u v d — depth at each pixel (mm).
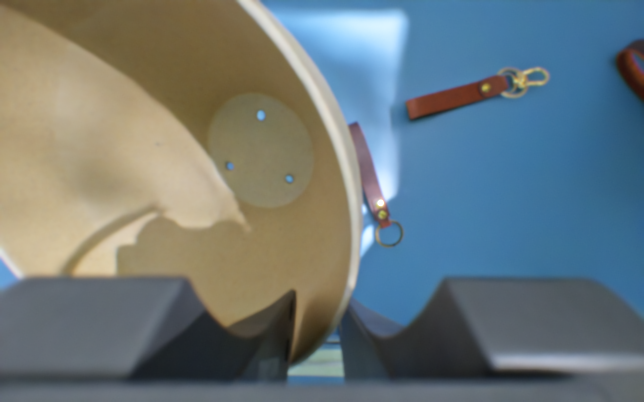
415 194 316
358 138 283
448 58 303
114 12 124
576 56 305
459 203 318
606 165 316
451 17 300
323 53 301
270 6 296
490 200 318
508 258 324
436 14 299
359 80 304
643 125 312
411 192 316
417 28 300
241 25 126
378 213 306
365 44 301
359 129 284
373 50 302
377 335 64
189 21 135
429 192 316
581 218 321
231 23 128
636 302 331
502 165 314
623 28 303
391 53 302
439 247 322
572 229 322
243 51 154
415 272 324
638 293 330
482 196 317
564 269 326
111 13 124
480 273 325
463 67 304
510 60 304
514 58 304
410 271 324
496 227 321
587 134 312
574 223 321
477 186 316
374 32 300
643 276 328
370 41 301
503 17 300
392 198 316
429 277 325
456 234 321
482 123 310
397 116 308
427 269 324
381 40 301
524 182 316
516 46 303
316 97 75
